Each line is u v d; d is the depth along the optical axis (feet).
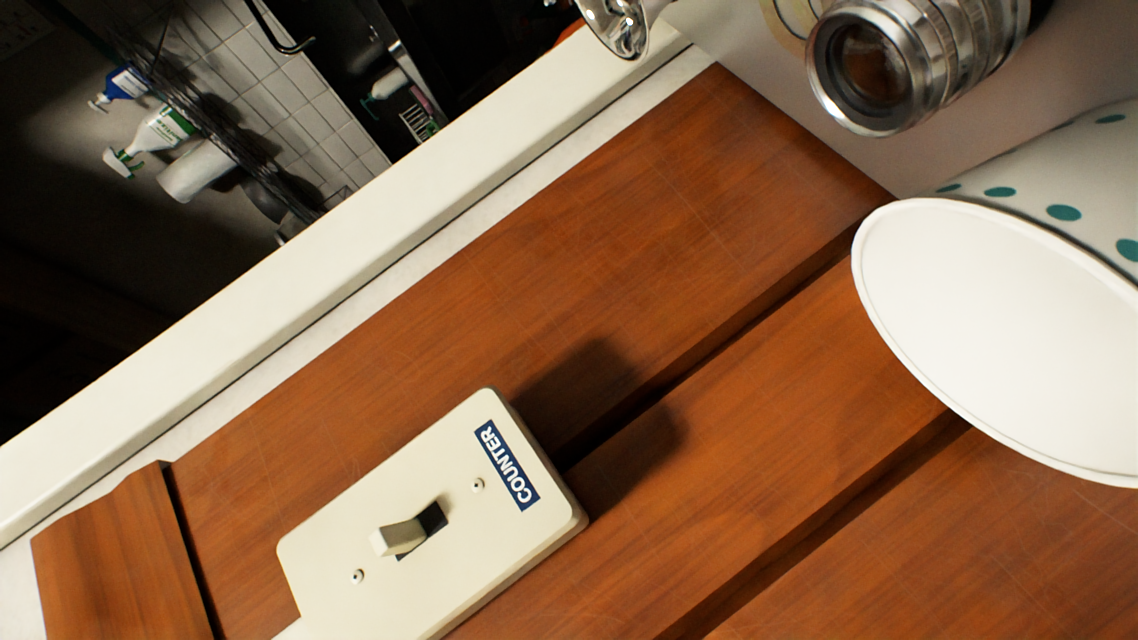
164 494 1.044
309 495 0.988
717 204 1.011
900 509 0.778
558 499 0.746
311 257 1.206
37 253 6.343
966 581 0.733
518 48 7.861
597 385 0.942
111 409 1.181
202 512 1.025
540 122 1.195
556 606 0.836
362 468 0.984
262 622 0.927
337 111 7.045
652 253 1.005
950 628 0.719
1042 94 0.619
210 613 0.951
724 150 1.048
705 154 1.054
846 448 0.824
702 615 0.813
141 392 1.179
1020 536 0.737
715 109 1.086
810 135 1.018
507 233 1.093
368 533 0.789
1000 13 0.524
